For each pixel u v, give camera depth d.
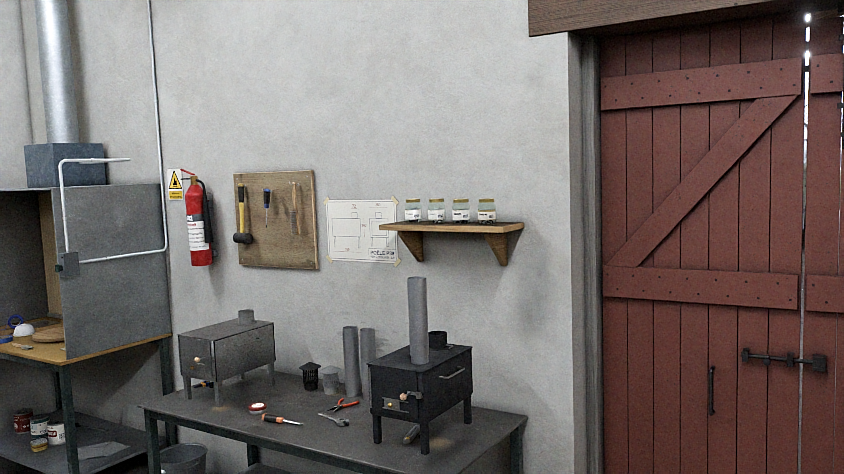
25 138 4.693
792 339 2.522
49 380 4.872
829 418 2.485
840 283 2.399
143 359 4.312
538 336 2.824
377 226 3.207
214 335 3.176
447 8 2.891
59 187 3.647
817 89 2.375
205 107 3.759
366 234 3.247
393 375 2.556
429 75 2.972
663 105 2.666
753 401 2.617
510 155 2.806
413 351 2.579
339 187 3.309
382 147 3.147
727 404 2.669
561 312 2.758
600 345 2.903
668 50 2.649
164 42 3.886
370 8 3.102
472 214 2.930
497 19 2.773
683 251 2.698
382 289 3.234
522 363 2.877
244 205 3.646
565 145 2.675
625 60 2.743
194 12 3.727
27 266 4.641
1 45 4.547
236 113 3.635
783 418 2.567
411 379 2.513
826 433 2.495
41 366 3.692
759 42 2.478
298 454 2.703
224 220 3.773
